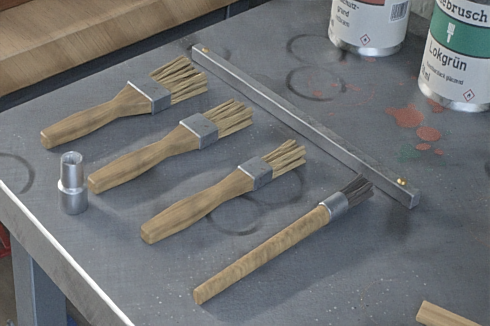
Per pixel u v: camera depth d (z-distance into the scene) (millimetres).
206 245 761
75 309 1768
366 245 763
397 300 711
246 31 1065
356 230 779
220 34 1058
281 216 793
